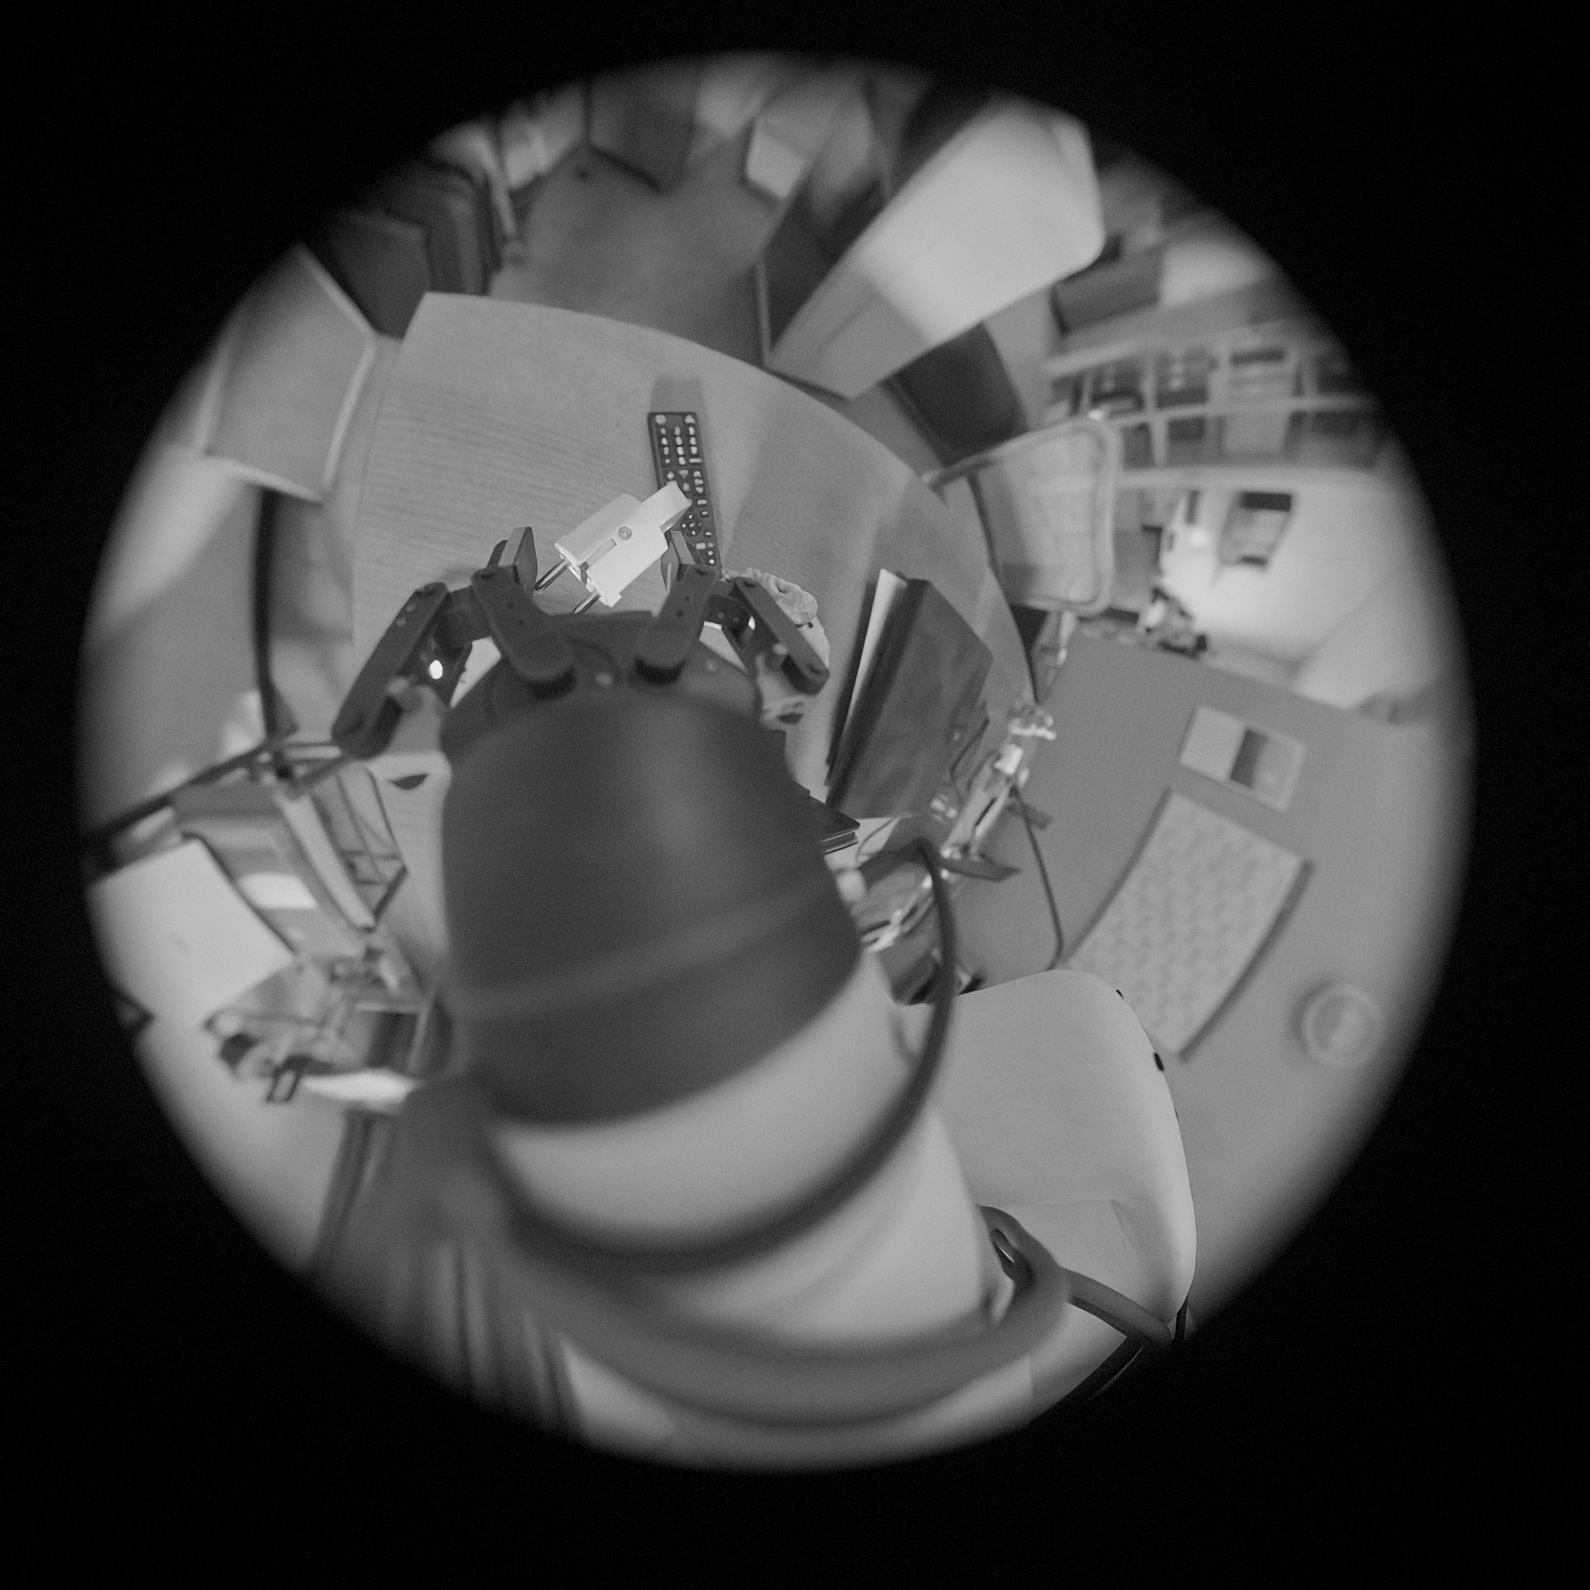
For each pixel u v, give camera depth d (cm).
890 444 88.3
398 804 17.6
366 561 10.2
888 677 32.4
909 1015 9.1
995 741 71.7
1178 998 45.0
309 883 23.9
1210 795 57.2
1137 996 55.9
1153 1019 48.3
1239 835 45.6
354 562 9.7
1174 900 58.4
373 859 41.1
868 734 34.3
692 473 18.3
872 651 34.2
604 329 10.4
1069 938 83.6
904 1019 9.0
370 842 58.4
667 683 6.6
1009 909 106.9
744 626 11.8
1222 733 56.3
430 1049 72.2
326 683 39.0
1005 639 54.1
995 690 60.1
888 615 33.0
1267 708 42.5
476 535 14.2
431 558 13.0
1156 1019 47.5
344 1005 46.6
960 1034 6.8
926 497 30.6
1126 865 76.6
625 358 12.4
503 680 5.3
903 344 42.6
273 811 19.3
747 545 24.9
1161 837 68.7
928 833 72.0
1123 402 56.4
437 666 5.5
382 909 41.0
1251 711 47.7
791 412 19.8
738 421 18.7
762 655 9.8
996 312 34.4
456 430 9.8
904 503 29.7
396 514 10.2
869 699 34.4
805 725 37.5
